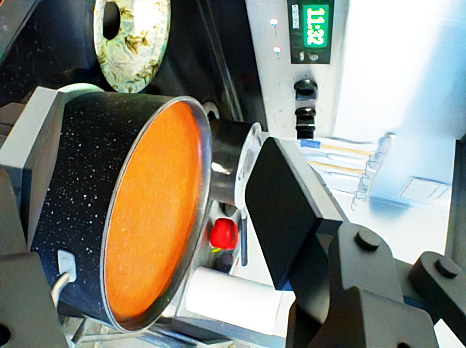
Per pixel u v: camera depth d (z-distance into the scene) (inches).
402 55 30.93
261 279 59.12
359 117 41.85
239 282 40.20
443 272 2.93
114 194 12.51
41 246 13.59
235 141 31.50
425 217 58.19
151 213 17.18
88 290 13.38
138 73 22.90
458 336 2.61
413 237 57.43
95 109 14.89
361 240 2.91
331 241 3.08
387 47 30.68
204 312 40.10
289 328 3.19
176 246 21.03
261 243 4.03
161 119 16.23
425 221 57.97
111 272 14.68
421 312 2.16
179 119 18.00
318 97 34.71
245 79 34.65
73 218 12.92
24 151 2.63
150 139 15.67
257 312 38.14
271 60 30.56
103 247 12.46
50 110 3.21
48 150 3.20
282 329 55.86
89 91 18.05
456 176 37.87
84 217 12.78
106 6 22.04
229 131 32.21
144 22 23.41
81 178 13.09
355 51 32.43
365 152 43.27
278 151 4.05
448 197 52.91
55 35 15.22
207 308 39.61
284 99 35.65
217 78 33.75
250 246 61.30
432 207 58.23
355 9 27.96
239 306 38.63
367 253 2.87
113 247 14.49
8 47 13.13
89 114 14.67
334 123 39.42
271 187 4.05
